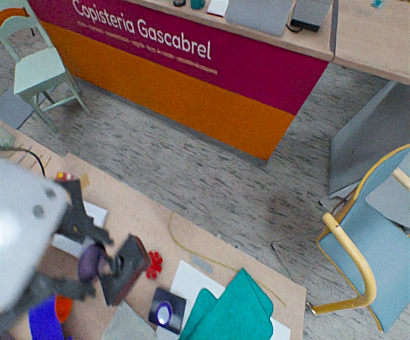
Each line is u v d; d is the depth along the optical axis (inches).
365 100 77.56
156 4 40.70
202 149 69.47
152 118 76.12
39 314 16.78
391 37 33.97
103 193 24.85
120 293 9.56
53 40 69.88
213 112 57.14
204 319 18.61
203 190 62.78
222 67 44.42
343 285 50.62
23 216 6.41
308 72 36.30
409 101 41.41
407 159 39.35
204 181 64.13
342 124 72.76
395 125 43.16
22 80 59.49
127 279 9.48
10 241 6.06
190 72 50.09
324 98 78.51
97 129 74.42
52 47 65.94
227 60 42.51
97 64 67.69
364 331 46.48
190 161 67.48
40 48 97.10
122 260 9.85
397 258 36.42
